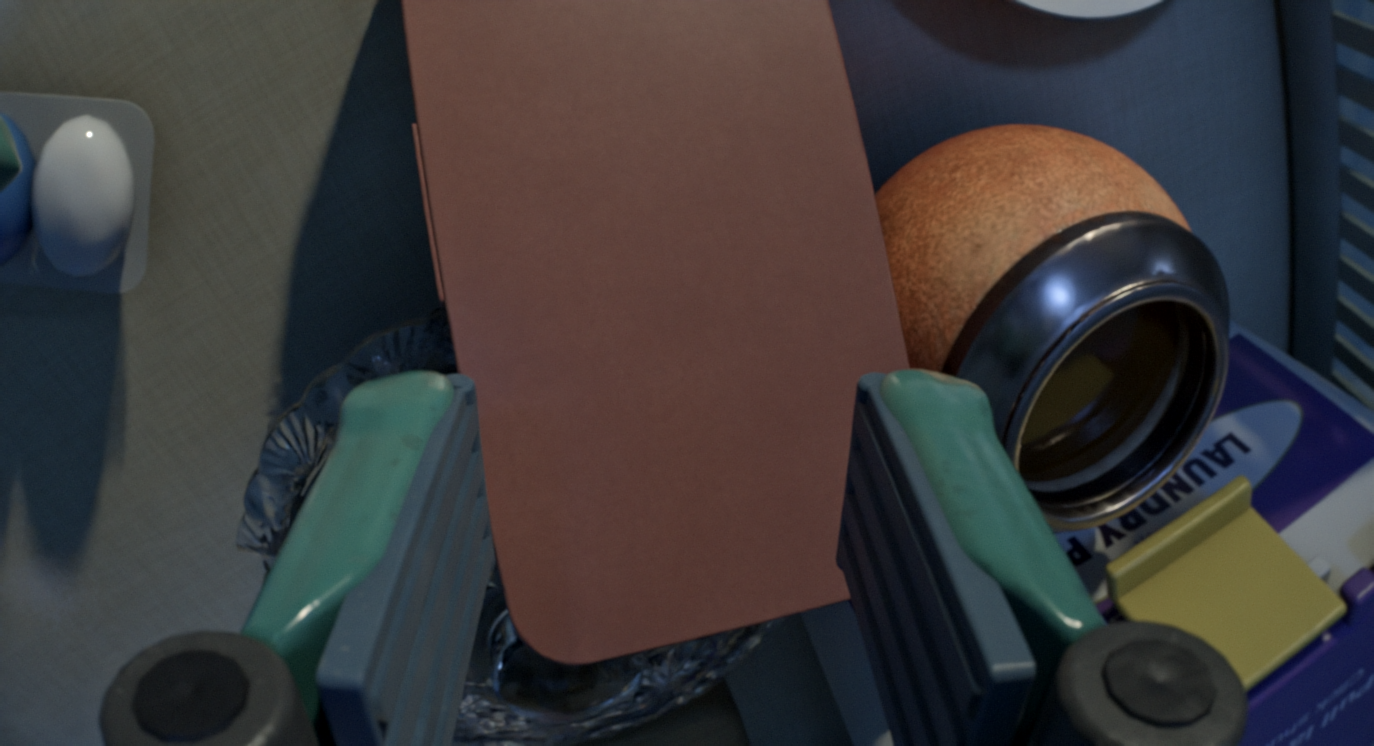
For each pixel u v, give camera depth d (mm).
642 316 162
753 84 167
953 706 68
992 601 68
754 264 166
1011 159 182
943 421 89
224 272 199
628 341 161
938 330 179
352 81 187
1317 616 177
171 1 166
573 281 160
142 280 193
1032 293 166
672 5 165
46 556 220
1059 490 201
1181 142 252
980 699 63
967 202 180
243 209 193
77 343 195
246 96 181
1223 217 272
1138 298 164
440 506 81
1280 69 248
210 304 201
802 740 346
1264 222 278
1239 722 54
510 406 157
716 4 166
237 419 218
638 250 162
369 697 61
